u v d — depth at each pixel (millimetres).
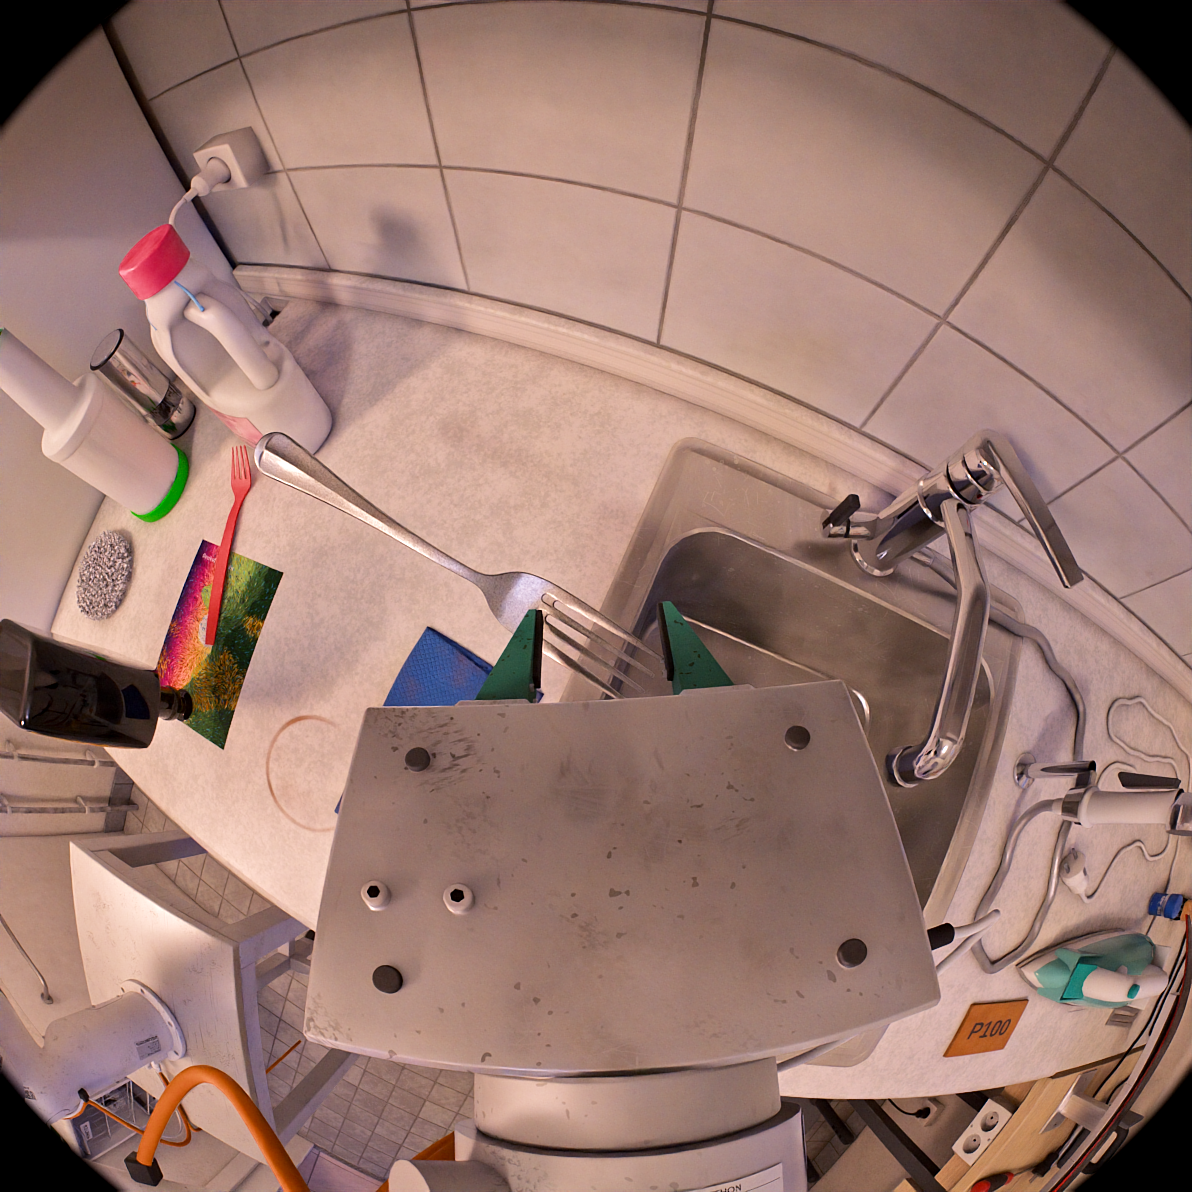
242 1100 62
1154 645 383
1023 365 265
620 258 365
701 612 651
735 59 170
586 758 117
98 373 328
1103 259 151
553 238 366
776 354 397
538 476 462
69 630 416
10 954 335
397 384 490
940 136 157
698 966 80
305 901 363
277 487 460
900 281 270
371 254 445
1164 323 146
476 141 283
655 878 95
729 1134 55
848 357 361
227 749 394
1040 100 93
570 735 122
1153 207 91
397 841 101
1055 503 357
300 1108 420
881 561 416
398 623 428
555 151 279
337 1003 72
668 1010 74
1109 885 349
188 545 444
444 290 469
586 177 296
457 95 240
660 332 432
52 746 824
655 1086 61
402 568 440
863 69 142
